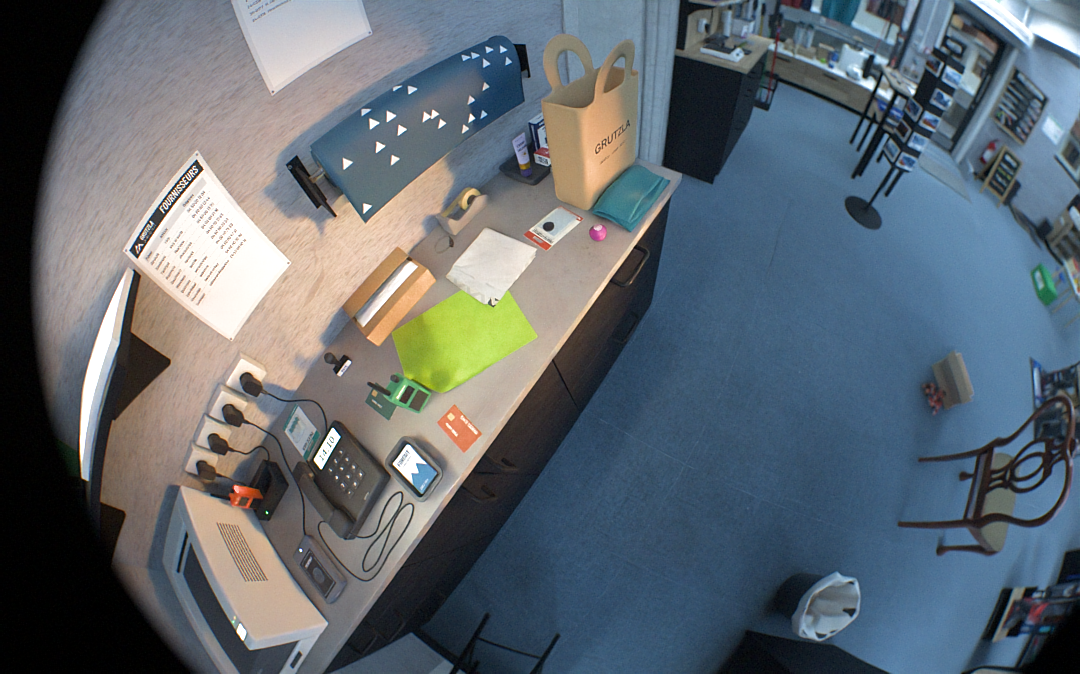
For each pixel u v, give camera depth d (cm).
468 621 80.5
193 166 21.1
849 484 110.6
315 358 59.6
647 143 212.0
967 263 183.8
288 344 51.3
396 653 49.5
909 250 191.4
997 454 63.1
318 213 50.1
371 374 59.3
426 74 50.2
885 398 132.5
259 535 29.4
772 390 142.3
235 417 34.6
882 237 198.5
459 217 80.7
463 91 57.3
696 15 151.6
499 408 56.7
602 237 76.1
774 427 131.9
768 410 136.9
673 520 111.7
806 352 152.2
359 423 52.8
